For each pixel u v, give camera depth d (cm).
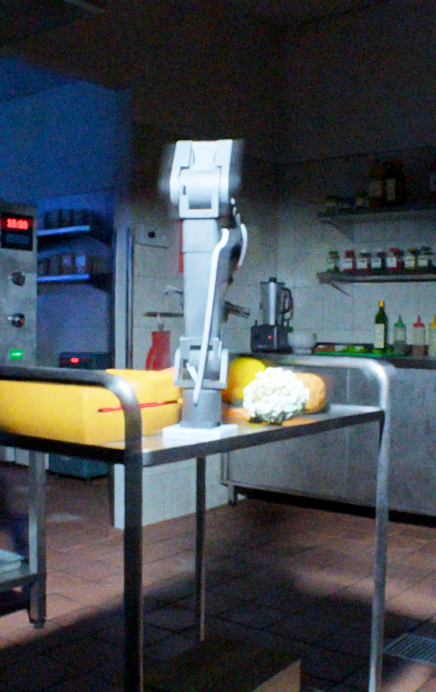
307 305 479.8
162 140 405.3
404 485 383.4
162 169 406.2
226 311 153.8
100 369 508.7
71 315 609.2
